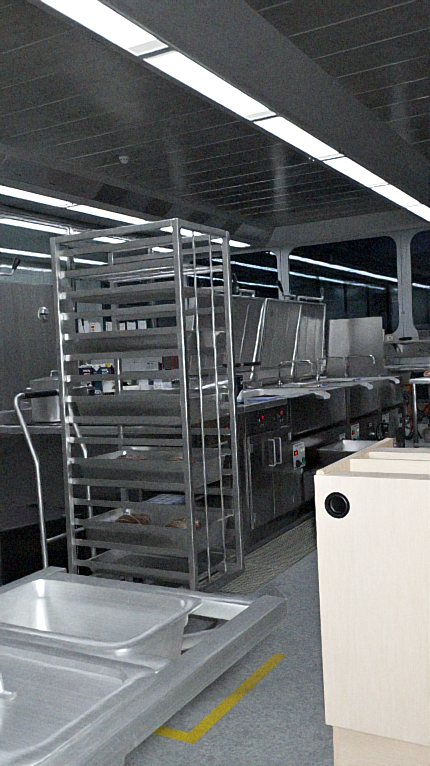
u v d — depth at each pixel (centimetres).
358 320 751.1
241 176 866.9
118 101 596.5
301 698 256.3
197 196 965.0
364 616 200.9
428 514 191.0
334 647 205.6
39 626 94.9
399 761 204.6
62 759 53.5
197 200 989.8
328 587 205.3
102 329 1466.5
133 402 269.6
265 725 239.3
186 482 255.5
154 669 67.7
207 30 433.7
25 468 370.6
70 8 379.8
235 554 288.4
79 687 65.0
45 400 375.5
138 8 386.0
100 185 843.1
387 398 684.6
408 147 770.0
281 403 476.3
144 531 270.6
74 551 284.5
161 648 79.6
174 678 65.6
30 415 402.5
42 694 64.0
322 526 205.0
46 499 364.8
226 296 283.4
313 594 362.5
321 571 206.0
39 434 364.6
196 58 450.3
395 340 1176.6
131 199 904.3
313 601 352.6
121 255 1297.3
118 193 878.0
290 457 482.2
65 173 788.3
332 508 204.5
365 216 1161.1
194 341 266.8
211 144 730.2
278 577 391.8
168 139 706.5
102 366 517.5
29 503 348.3
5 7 434.0
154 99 595.5
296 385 684.8
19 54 499.0
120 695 61.8
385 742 206.1
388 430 672.9
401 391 727.2
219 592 371.9
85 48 493.4
